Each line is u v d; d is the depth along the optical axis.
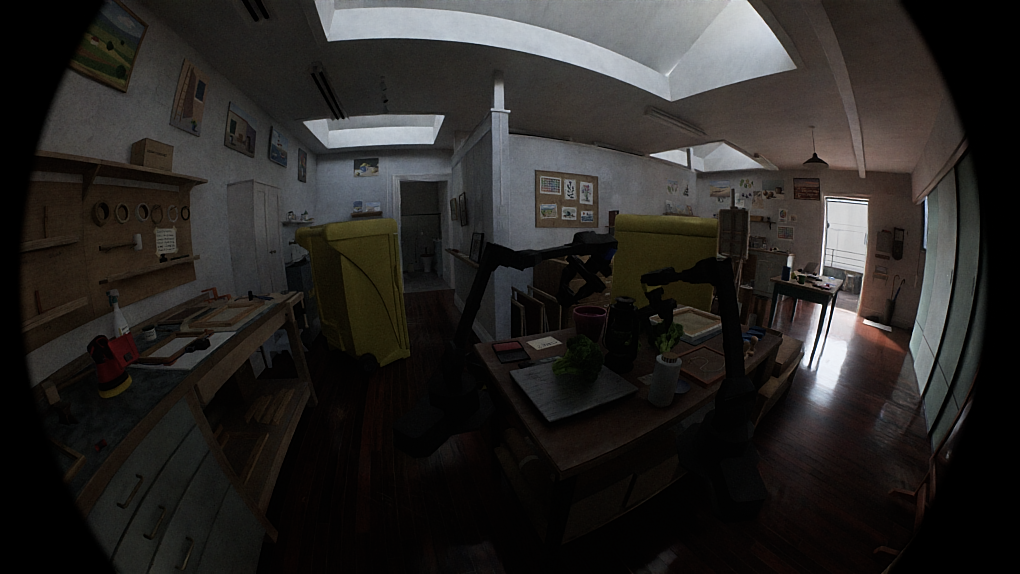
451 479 1.212
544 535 0.705
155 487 0.204
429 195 7.509
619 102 2.674
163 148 0.675
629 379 0.807
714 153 5.167
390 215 4.775
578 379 0.772
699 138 3.397
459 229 3.730
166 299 0.900
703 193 5.957
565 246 0.730
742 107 2.048
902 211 1.384
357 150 4.308
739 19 1.290
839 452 0.694
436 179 4.935
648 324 0.867
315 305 2.893
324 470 1.134
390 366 2.394
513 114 3.273
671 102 2.401
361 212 4.543
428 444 0.544
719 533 0.671
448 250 3.861
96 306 0.346
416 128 4.295
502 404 1.704
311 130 2.951
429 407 0.623
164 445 0.303
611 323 0.918
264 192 1.899
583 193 3.324
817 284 1.815
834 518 0.373
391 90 2.335
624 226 2.070
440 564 0.732
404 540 0.825
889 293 1.789
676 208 3.988
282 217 2.841
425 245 7.531
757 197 4.538
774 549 0.452
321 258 2.220
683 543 0.694
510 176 2.991
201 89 0.944
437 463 1.319
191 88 0.836
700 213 6.145
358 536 0.796
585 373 0.724
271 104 1.945
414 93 2.483
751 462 0.335
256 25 0.800
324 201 4.306
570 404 0.657
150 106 0.539
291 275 2.463
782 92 1.448
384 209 4.718
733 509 0.271
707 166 5.428
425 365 2.446
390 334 2.423
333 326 2.273
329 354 2.534
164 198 0.842
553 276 2.821
